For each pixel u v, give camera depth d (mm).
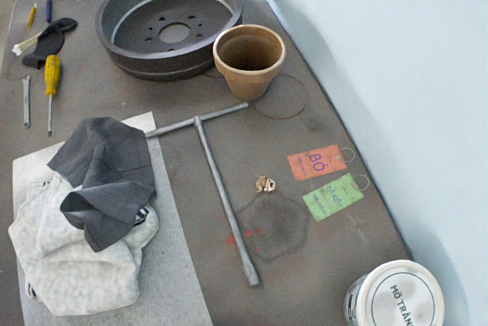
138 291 395
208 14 630
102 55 590
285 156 492
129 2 611
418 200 384
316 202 458
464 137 277
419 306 315
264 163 486
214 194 464
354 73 444
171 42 602
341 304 395
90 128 474
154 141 501
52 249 369
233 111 520
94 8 662
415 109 340
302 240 435
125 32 606
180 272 413
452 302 355
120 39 596
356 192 465
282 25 644
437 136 317
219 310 393
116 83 556
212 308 394
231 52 507
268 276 413
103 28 536
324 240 435
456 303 347
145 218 417
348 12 401
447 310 368
